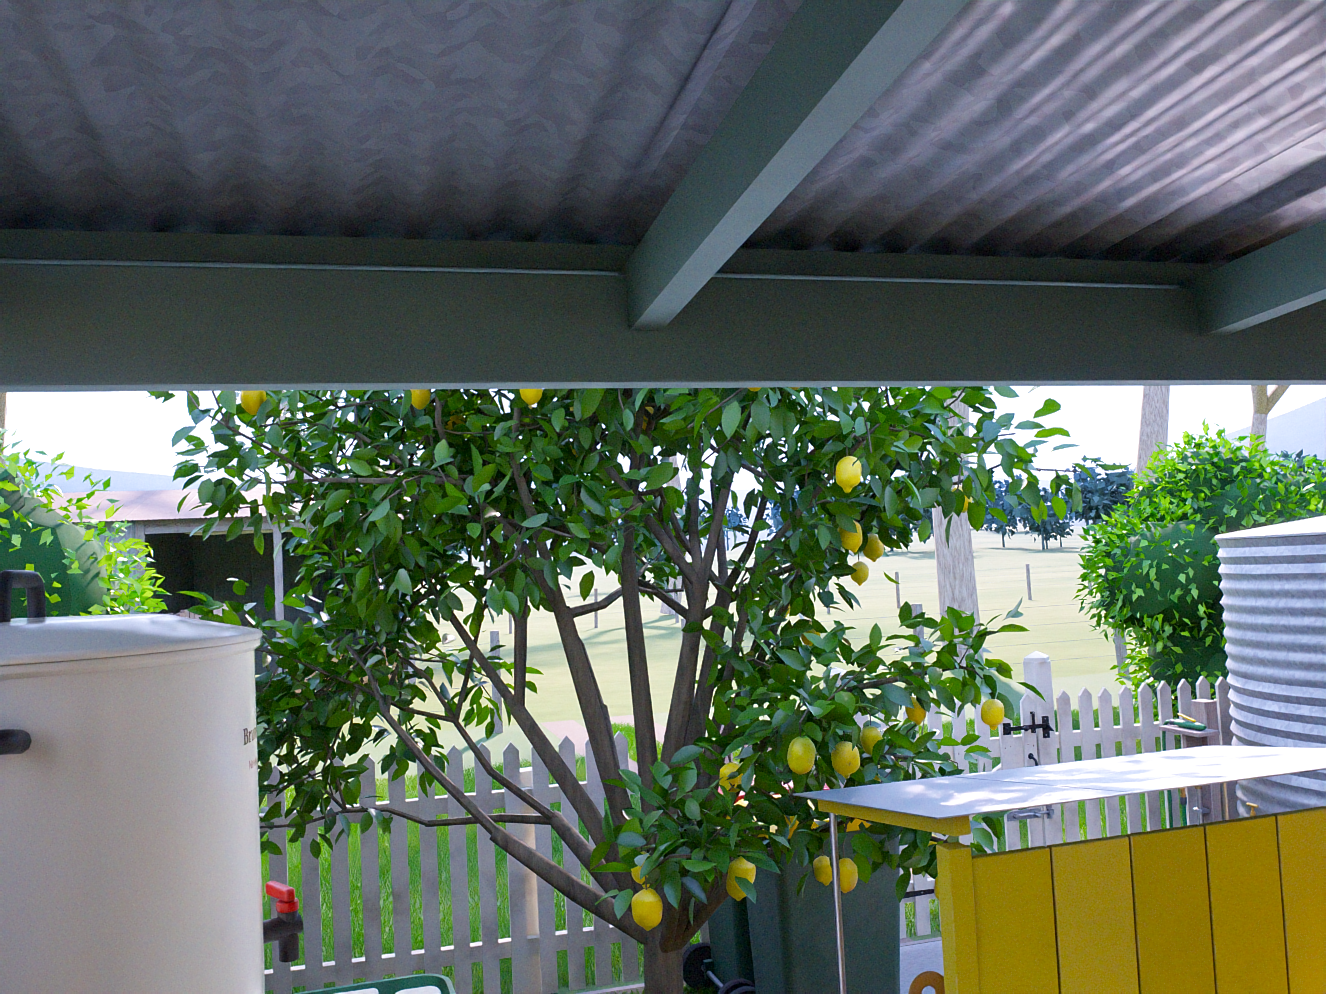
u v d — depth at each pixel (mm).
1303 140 1281
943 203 1426
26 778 711
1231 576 5117
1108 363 1586
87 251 1264
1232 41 1050
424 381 1328
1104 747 5574
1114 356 1590
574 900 3387
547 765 3511
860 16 749
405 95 1059
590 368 1383
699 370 1421
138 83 1010
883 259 1534
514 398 3011
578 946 4805
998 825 3021
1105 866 1752
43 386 1220
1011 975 1694
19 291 1217
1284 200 1476
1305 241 1444
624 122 1151
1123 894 1757
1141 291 1611
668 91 1068
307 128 1123
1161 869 1779
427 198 1290
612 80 1051
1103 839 1759
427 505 3148
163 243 1287
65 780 724
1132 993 1748
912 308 1509
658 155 1235
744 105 972
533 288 1371
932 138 1214
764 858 2463
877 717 3731
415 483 3155
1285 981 1827
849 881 2956
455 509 2870
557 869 3412
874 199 1414
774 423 2806
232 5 882
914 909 5726
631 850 2678
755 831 2717
